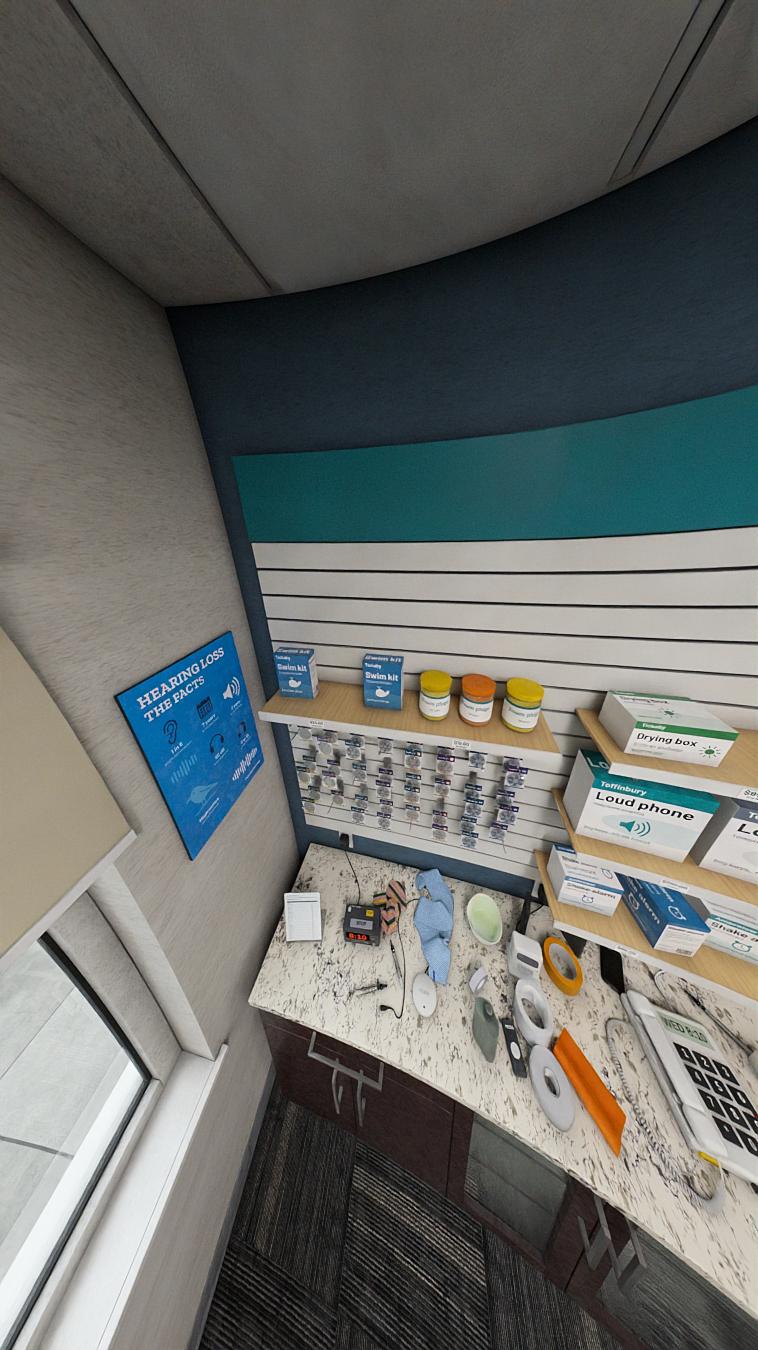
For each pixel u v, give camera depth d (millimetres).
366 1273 1282
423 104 403
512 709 767
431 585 815
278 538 859
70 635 569
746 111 489
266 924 1334
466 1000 1067
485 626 827
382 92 392
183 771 809
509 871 1224
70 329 576
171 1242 1049
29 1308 887
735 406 575
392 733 805
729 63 439
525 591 766
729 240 539
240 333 712
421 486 719
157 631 721
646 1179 884
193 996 962
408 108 404
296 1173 1398
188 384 780
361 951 1167
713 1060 999
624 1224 922
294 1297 1270
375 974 1117
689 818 760
